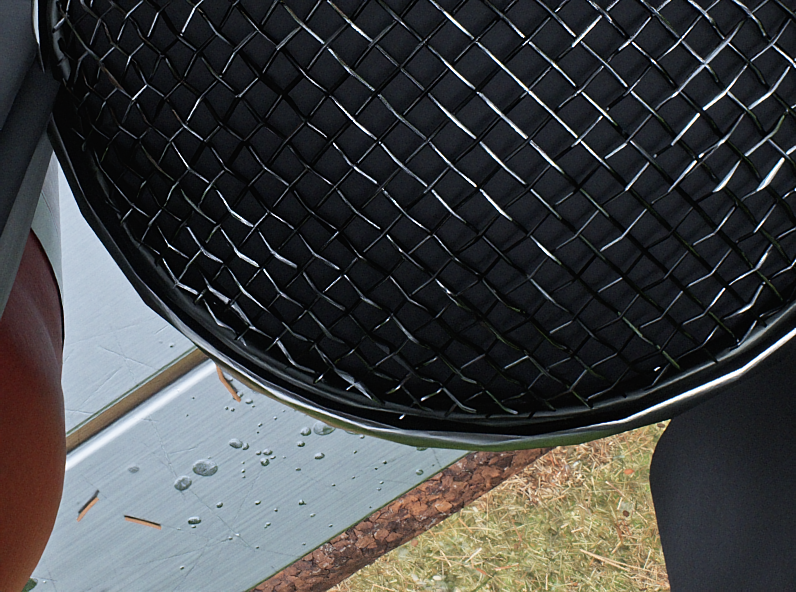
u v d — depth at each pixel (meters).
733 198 0.079
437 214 0.081
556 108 0.077
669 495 0.119
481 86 0.077
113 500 0.381
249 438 0.375
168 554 0.393
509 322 0.083
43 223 0.202
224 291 0.087
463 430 0.088
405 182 0.081
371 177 0.080
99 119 0.089
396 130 0.080
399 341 0.085
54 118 0.092
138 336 0.355
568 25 0.077
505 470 1.181
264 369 0.089
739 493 0.108
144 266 0.090
